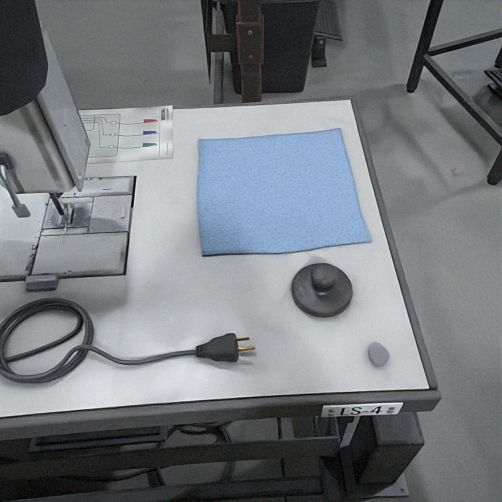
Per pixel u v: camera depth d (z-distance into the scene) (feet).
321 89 6.963
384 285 2.109
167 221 2.342
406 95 6.828
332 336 1.974
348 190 2.413
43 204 2.404
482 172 5.953
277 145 2.612
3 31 0.891
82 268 2.181
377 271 2.152
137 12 8.178
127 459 2.990
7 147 1.774
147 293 2.109
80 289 2.129
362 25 7.831
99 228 2.312
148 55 7.506
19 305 2.090
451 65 7.170
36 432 1.863
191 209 2.384
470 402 4.364
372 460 3.457
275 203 2.374
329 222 2.298
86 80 7.166
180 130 2.720
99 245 2.253
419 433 3.245
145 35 7.806
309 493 3.836
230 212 2.347
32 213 2.372
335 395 1.836
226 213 2.344
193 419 1.874
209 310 2.054
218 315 2.039
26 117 1.680
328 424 3.384
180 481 4.033
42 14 8.145
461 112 6.587
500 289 5.015
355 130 2.688
